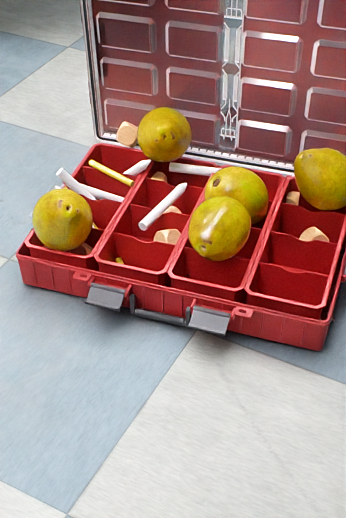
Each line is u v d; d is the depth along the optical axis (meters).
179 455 0.789
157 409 0.833
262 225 1.027
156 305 0.921
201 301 0.886
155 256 0.960
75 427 0.818
